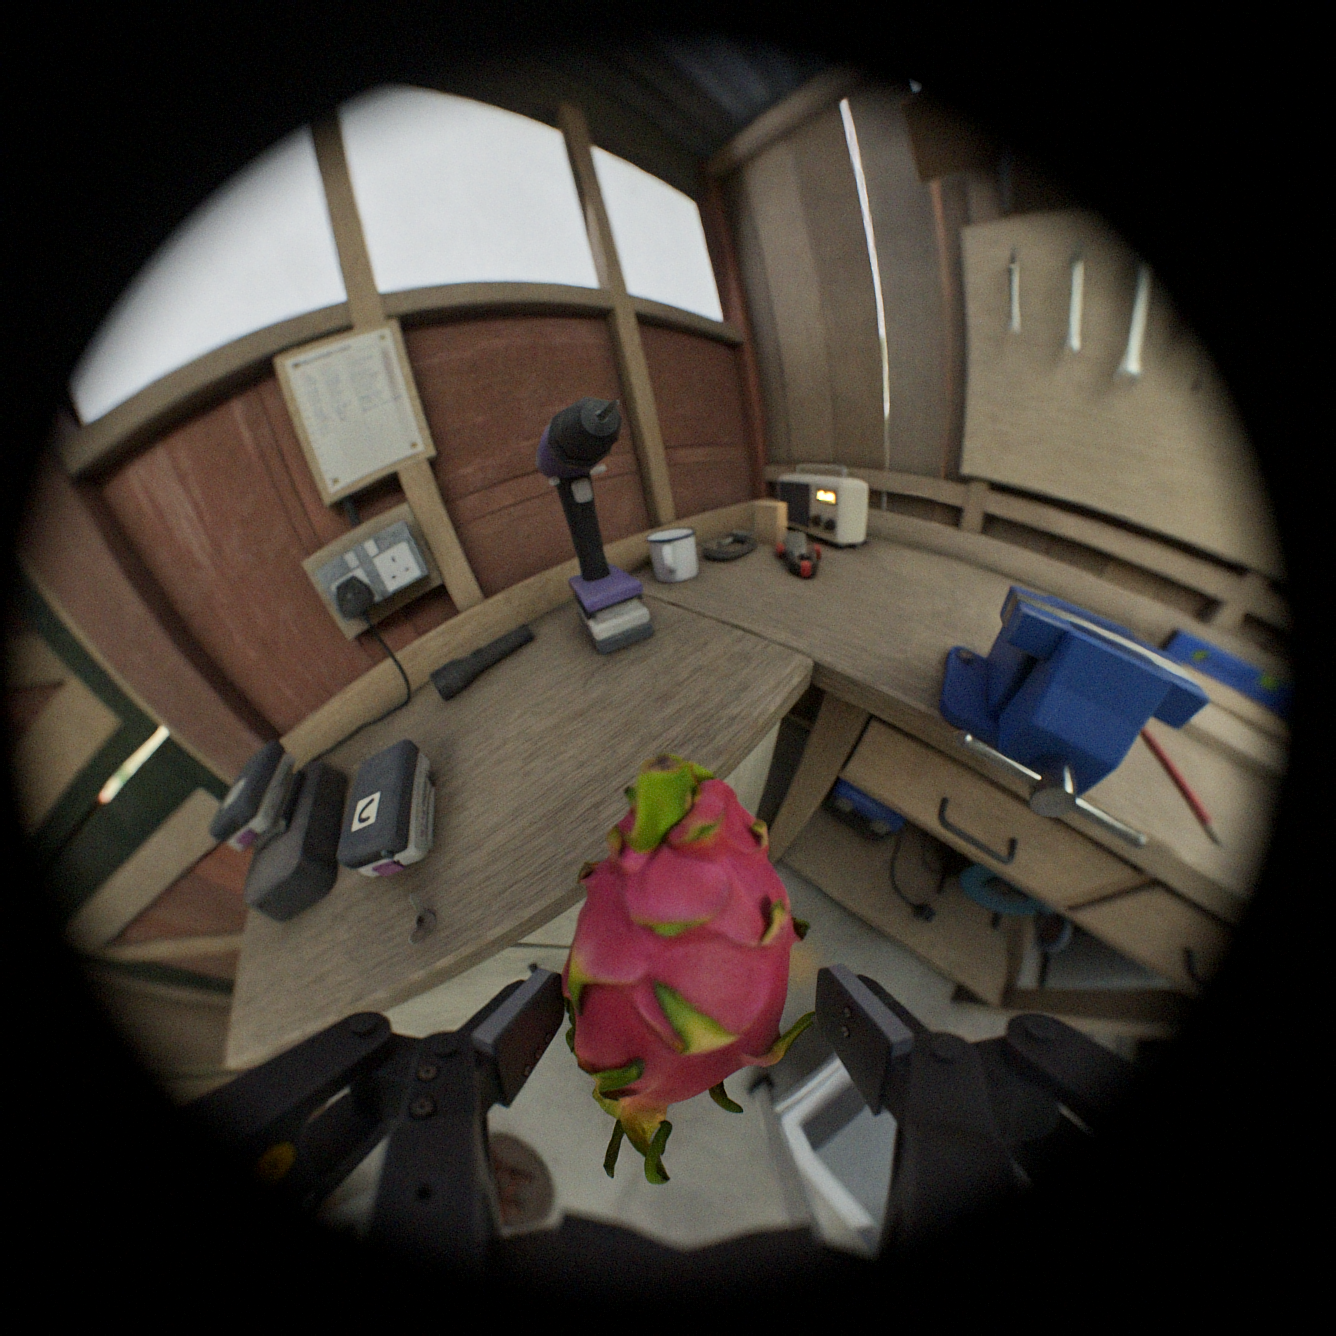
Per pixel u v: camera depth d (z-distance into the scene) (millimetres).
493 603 424
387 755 196
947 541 414
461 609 407
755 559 519
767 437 667
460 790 221
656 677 297
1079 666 55
